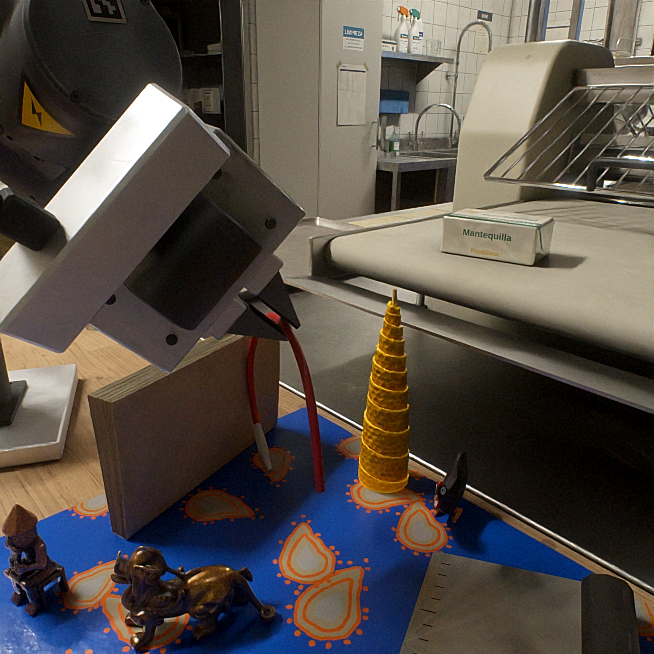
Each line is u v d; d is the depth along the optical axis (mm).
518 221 553
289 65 2978
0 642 306
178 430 397
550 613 317
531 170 943
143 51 214
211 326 325
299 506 415
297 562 364
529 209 872
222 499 421
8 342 696
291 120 3067
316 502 420
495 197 979
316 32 2781
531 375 630
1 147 243
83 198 174
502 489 439
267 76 3129
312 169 3034
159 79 218
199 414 413
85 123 204
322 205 3070
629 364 661
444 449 490
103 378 608
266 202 294
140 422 363
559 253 601
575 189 724
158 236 187
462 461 405
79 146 221
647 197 665
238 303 326
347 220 1498
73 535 383
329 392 585
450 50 4247
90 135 212
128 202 173
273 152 3245
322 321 781
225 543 379
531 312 480
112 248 179
